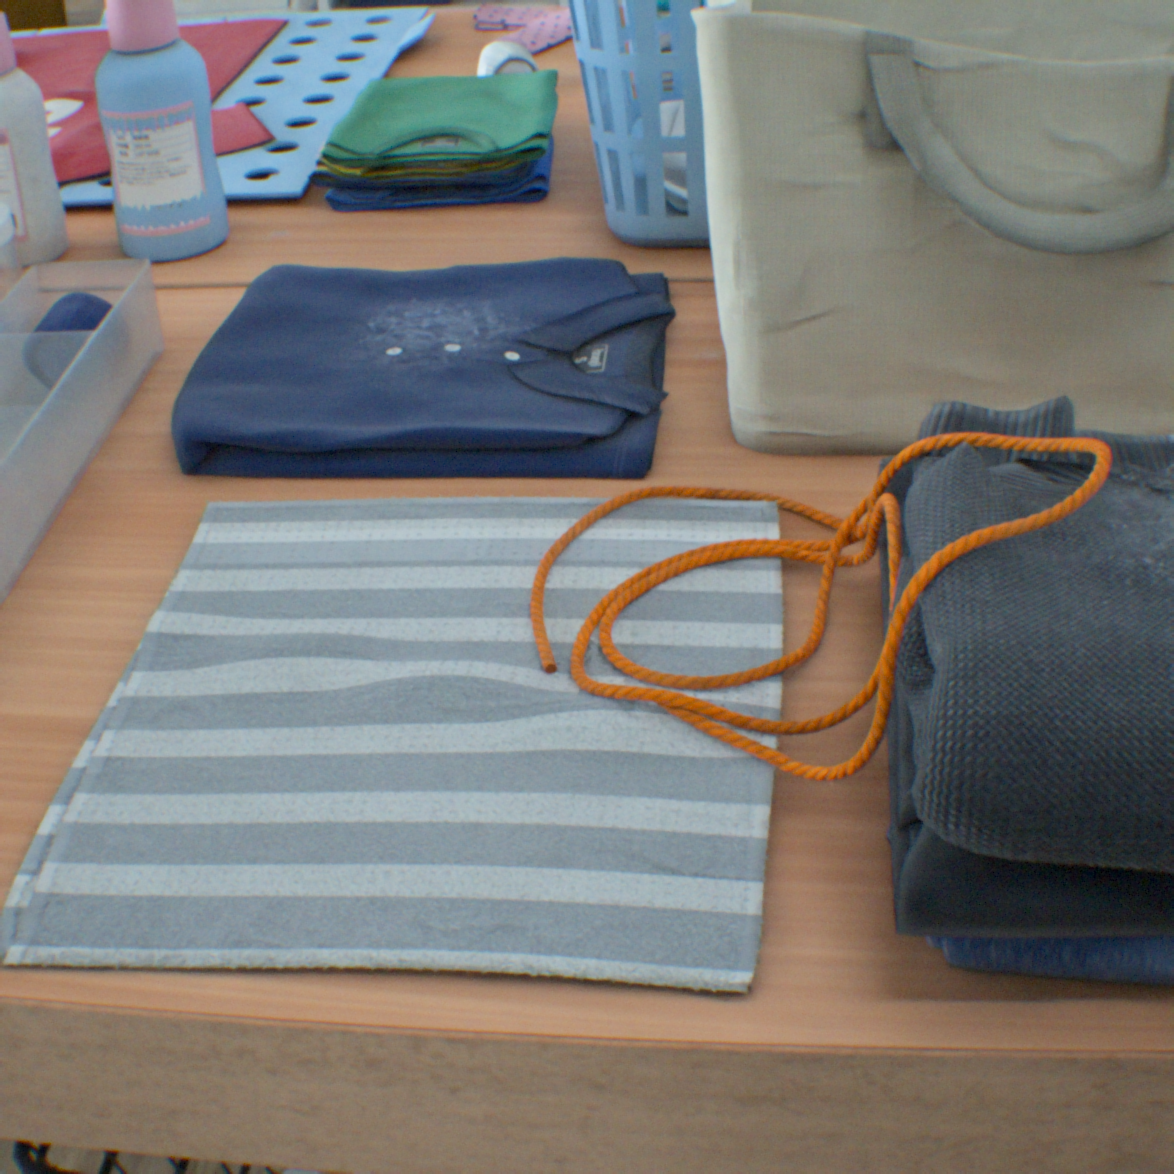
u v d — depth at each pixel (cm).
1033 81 102.0
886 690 81.1
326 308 133.5
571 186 156.7
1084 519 86.1
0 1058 82.0
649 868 83.8
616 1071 77.0
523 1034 76.9
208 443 118.4
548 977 79.6
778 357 112.2
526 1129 79.6
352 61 187.4
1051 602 78.6
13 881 85.8
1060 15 118.3
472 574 105.1
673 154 141.0
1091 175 103.6
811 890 83.1
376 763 91.3
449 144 154.3
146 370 132.1
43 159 147.4
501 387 122.8
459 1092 78.9
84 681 100.1
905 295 109.0
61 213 150.9
